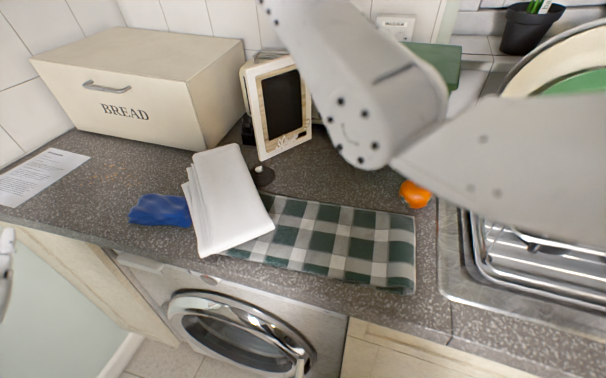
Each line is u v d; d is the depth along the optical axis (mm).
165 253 550
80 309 1015
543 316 451
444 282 490
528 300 469
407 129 275
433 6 697
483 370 532
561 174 172
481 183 208
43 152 783
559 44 550
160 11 905
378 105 257
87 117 804
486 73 755
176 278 773
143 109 721
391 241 535
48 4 774
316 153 754
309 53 300
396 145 272
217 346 990
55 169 733
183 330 921
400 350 578
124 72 672
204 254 505
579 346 427
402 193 601
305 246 542
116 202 648
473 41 800
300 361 764
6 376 864
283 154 755
